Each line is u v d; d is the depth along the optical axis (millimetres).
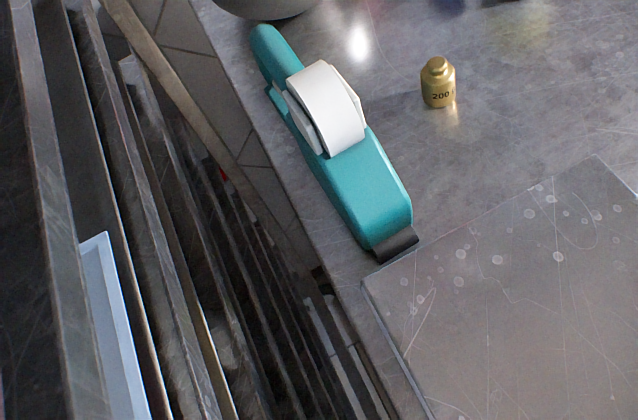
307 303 1193
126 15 549
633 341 273
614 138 389
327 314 1106
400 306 310
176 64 718
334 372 878
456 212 387
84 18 479
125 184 366
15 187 238
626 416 257
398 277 319
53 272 187
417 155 420
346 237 397
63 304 182
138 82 579
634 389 262
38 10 494
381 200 339
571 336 281
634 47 426
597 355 273
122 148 384
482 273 309
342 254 391
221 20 561
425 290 311
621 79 413
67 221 217
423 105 444
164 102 756
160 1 642
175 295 300
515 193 385
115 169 375
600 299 287
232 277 551
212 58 735
